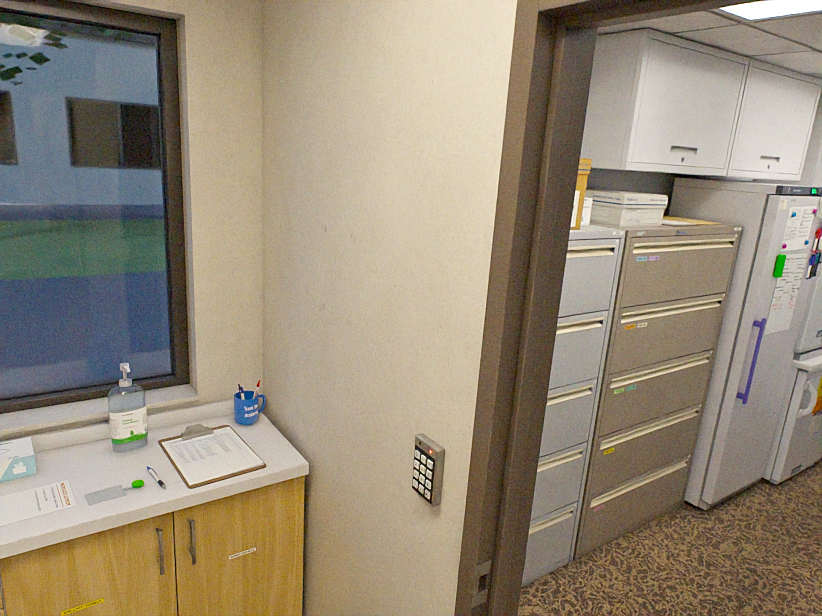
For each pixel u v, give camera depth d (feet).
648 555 9.255
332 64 4.784
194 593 5.521
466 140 3.508
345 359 5.103
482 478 3.631
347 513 5.369
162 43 5.747
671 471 10.105
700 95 8.240
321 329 5.449
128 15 5.529
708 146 8.672
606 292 7.755
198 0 5.539
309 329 5.675
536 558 8.415
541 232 3.254
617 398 8.556
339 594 5.694
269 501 5.736
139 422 5.777
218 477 5.420
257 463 5.661
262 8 5.866
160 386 6.594
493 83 3.273
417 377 4.194
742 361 9.617
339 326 5.137
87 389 6.225
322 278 5.326
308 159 5.328
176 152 6.070
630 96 7.551
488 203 3.402
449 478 3.989
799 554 9.532
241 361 6.722
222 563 5.612
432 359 4.019
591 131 8.098
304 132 5.342
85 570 4.875
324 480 5.727
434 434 4.086
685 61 7.855
